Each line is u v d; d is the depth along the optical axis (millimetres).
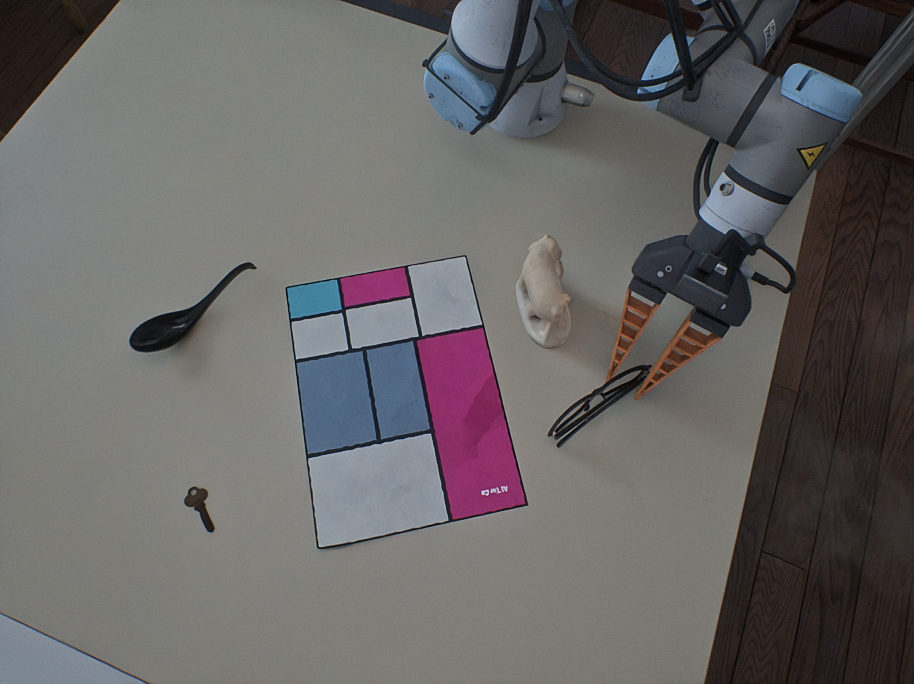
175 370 717
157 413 698
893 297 1578
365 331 741
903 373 1503
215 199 803
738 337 753
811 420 1453
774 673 1254
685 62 473
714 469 693
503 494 675
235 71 883
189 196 804
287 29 915
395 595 635
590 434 703
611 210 815
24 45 1801
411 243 788
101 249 772
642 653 622
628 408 716
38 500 659
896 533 1363
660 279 600
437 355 732
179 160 824
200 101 861
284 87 875
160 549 645
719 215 548
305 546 650
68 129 837
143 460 678
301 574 640
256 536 652
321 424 698
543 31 690
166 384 710
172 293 752
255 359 725
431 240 790
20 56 1785
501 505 671
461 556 651
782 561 1334
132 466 675
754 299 773
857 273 1602
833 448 1431
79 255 768
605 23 1900
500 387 721
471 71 642
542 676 612
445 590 638
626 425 708
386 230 794
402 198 812
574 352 739
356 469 680
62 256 767
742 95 503
